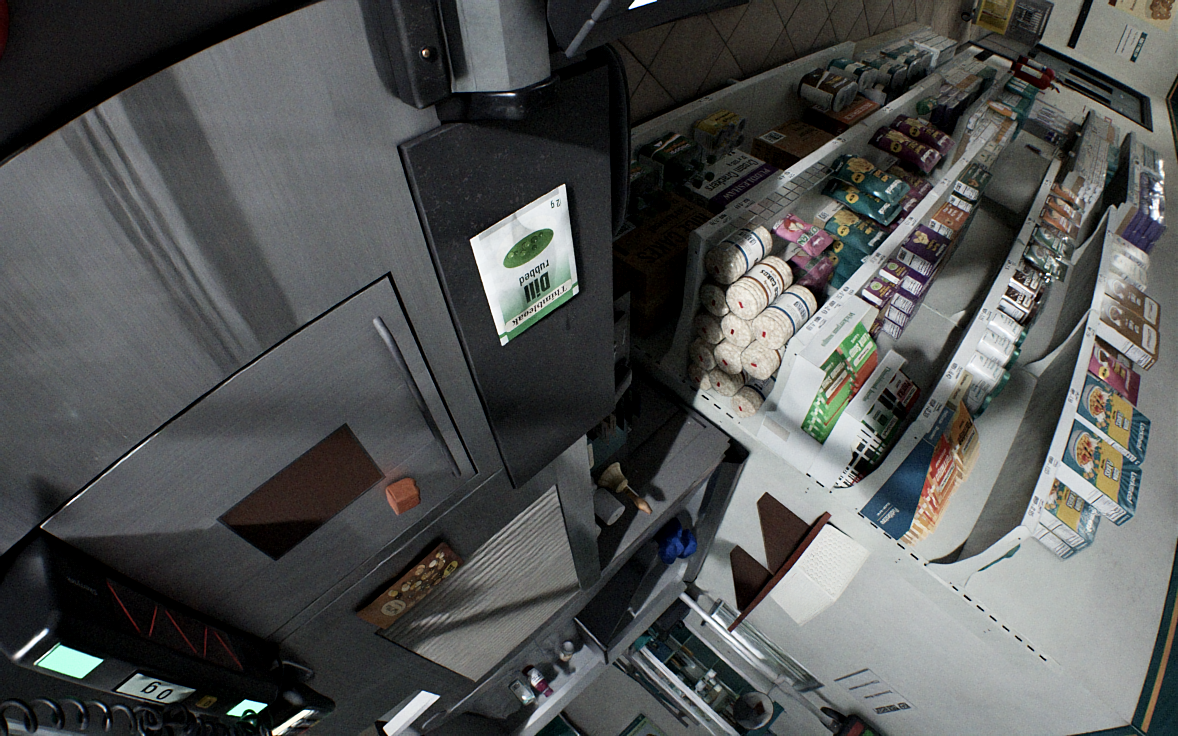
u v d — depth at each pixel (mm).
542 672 2300
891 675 1808
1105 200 2290
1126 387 1255
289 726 522
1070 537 1181
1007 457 1461
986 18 3908
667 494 1512
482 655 1056
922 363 1739
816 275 1676
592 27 259
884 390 1280
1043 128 3498
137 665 283
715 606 2785
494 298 463
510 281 463
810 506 1611
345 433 436
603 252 549
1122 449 1121
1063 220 1662
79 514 271
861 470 1320
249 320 313
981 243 2175
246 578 431
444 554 667
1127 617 1109
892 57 2549
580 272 540
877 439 1220
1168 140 3351
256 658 454
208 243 265
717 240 1342
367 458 474
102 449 268
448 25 281
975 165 1929
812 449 1381
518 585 955
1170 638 1025
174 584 366
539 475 750
